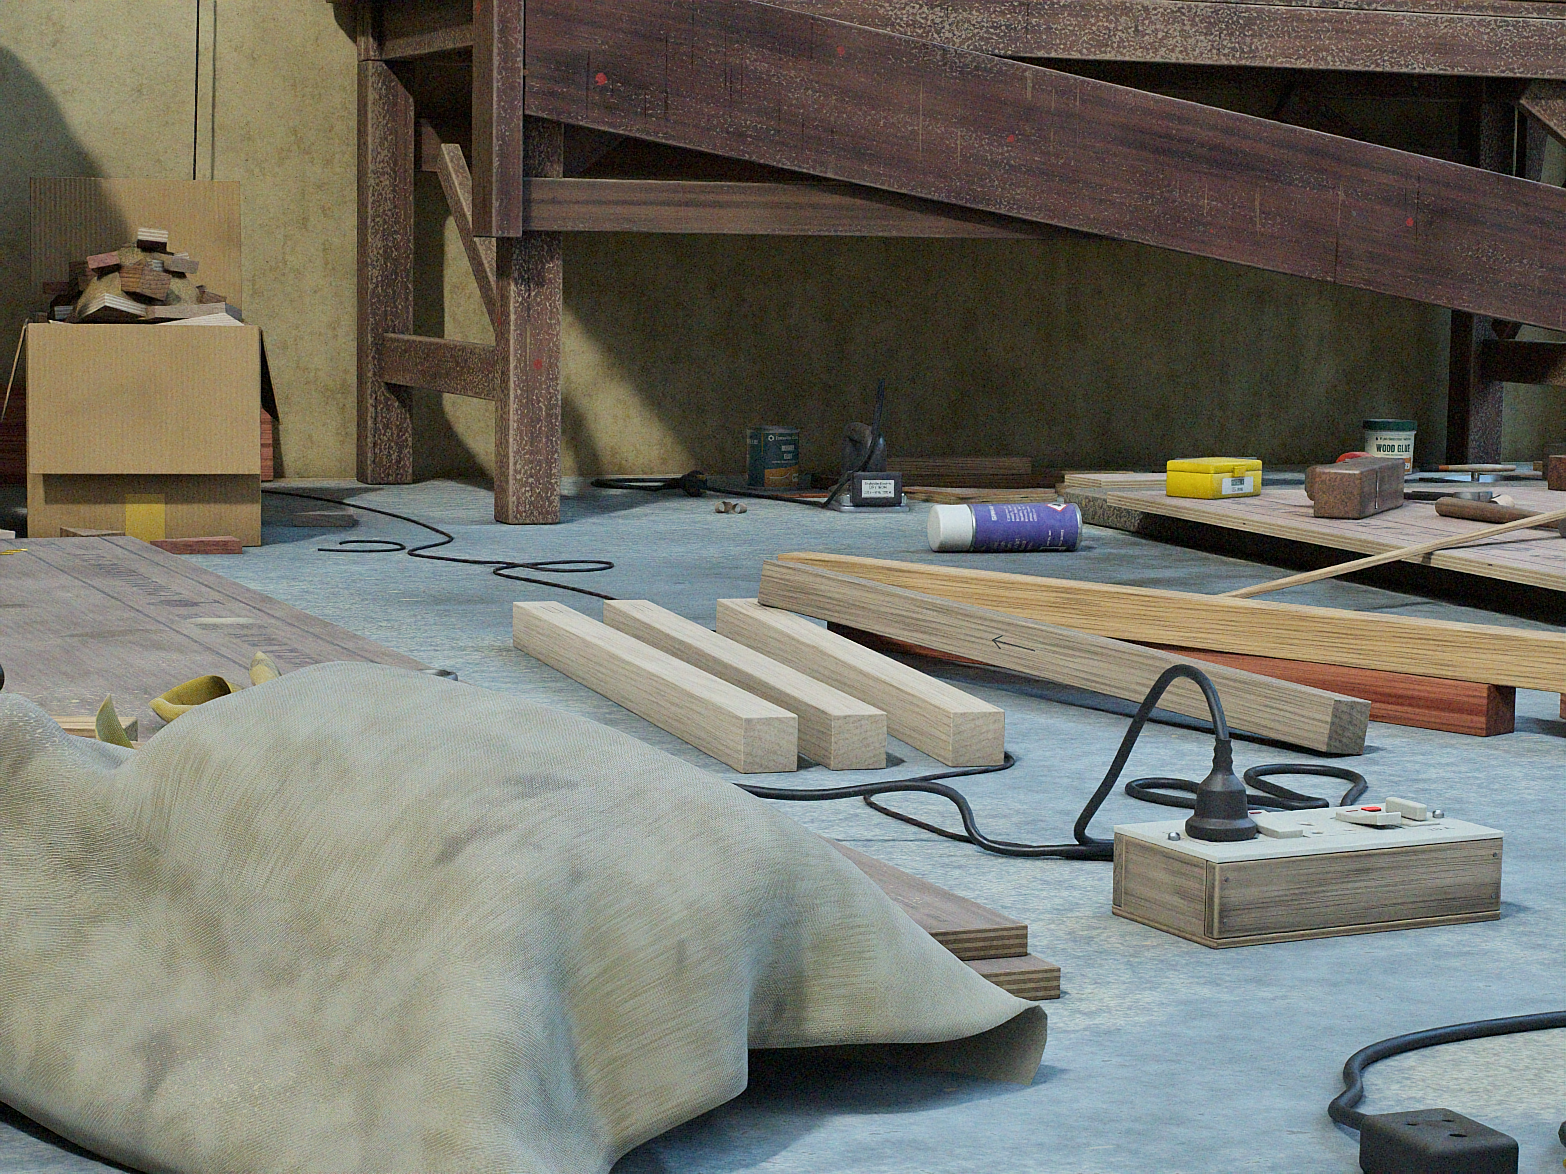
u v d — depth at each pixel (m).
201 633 3.072
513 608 3.296
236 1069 1.409
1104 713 2.899
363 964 1.417
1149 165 4.930
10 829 1.514
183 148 5.321
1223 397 6.120
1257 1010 1.781
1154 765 2.614
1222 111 4.968
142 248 4.485
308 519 4.600
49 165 5.241
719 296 5.709
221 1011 1.450
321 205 5.419
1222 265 6.089
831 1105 1.571
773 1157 1.480
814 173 4.721
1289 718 2.692
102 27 5.250
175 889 1.495
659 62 4.612
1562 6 5.265
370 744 1.502
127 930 1.497
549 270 4.654
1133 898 2.007
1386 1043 1.680
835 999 1.528
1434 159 5.123
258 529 4.294
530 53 4.538
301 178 5.401
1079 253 5.971
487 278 4.817
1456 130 6.255
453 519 4.755
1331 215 5.062
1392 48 5.150
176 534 4.272
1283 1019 1.761
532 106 4.547
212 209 4.664
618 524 4.718
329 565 4.071
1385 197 5.096
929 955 1.575
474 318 5.542
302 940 1.441
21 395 5.236
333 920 1.435
